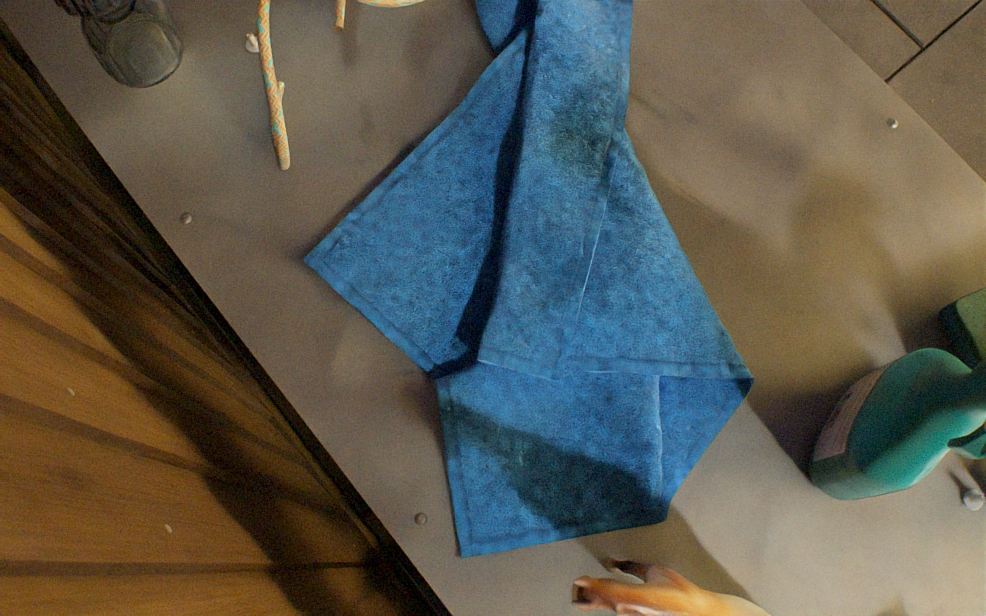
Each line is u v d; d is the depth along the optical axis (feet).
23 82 5.328
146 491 1.793
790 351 2.336
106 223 4.300
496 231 2.413
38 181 3.288
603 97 2.442
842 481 2.059
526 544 2.200
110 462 1.738
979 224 2.425
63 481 1.404
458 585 2.189
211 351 4.435
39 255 2.370
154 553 1.507
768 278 2.390
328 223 2.448
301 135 2.520
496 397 2.260
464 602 2.178
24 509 1.171
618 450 2.234
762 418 2.290
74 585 1.204
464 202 2.437
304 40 2.602
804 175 2.469
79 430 1.681
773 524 2.218
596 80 2.458
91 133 2.531
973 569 2.179
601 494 2.229
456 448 2.262
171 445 2.207
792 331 2.350
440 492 2.249
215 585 1.802
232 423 3.360
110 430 1.797
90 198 4.482
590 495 2.230
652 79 2.554
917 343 2.337
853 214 2.436
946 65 5.939
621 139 2.428
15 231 2.336
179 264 5.613
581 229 2.336
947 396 1.708
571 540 2.214
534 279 2.323
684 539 2.211
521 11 2.578
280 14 2.626
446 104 2.541
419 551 2.211
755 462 2.260
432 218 2.426
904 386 1.887
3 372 1.471
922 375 1.852
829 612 2.160
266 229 2.445
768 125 2.511
